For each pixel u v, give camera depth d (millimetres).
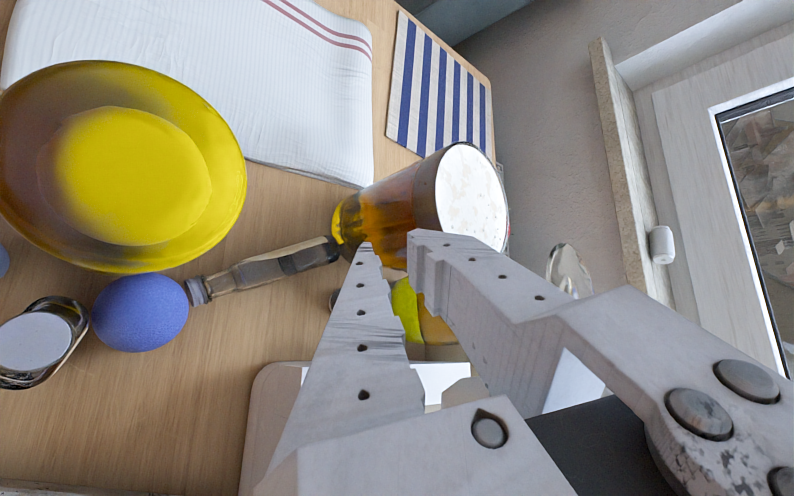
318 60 389
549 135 718
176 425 246
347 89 400
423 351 413
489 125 619
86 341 224
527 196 728
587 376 64
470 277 81
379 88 454
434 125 511
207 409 260
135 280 214
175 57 289
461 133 554
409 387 55
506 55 848
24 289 211
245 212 307
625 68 652
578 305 56
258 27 347
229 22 327
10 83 221
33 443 201
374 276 84
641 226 546
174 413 246
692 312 572
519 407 69
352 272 86
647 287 503
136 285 211
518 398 69
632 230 530
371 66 439
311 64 381
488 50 897
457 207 264
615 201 556
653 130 668
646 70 656
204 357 265
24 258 213
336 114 387
